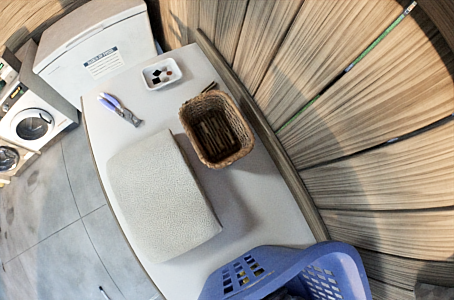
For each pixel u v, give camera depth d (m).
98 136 0.456
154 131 0.488
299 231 0.477
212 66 0.574
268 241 0.458
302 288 0.426
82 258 1.003
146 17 0.804
